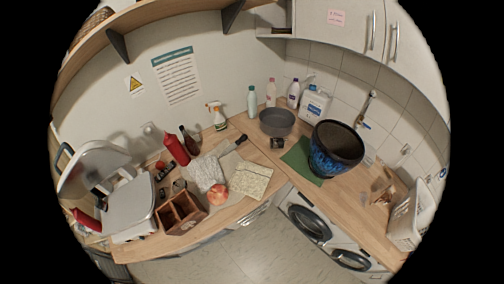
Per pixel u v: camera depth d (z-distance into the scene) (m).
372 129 0.539
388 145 0.449
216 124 0.741
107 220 0.196
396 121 0.357
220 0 0.266
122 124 0.426
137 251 0.216
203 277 0.586
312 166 0.515
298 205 0.721
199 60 0.539
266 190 0.505
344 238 0.411
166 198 0.467
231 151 0.660
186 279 0.518
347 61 0.494
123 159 0.296
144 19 0.184
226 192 0.446
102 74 0.217
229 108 0.865
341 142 0.513
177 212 0.341
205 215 0.399
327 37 0.316
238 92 0.829
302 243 0.861
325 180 0.506
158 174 0.548
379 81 0.376
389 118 0.400
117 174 0.496
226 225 0.398
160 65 0.423
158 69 0.428
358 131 0.645
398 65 0.132
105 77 0.239
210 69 0.610
